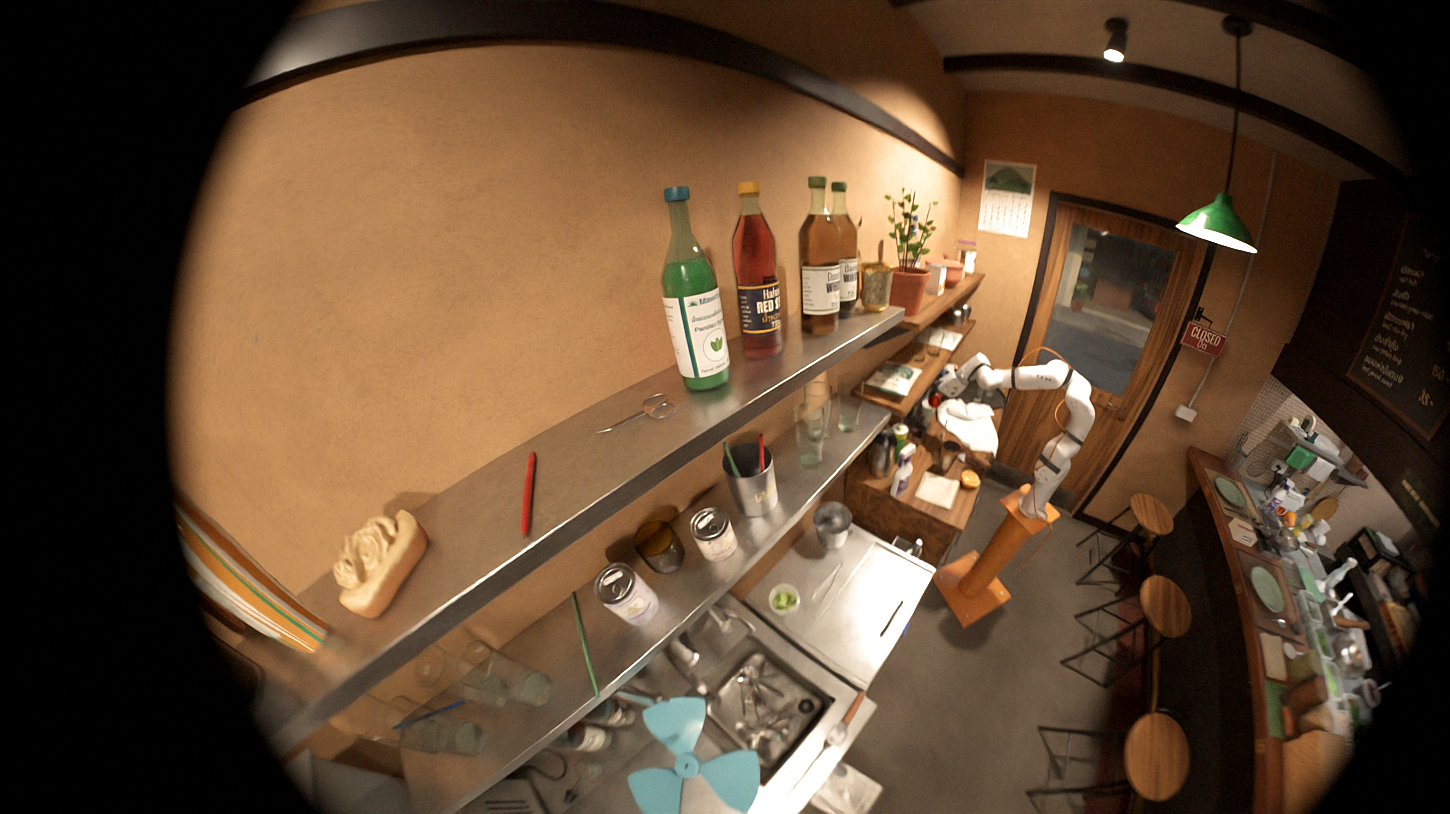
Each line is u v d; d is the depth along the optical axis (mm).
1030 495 1089
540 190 247
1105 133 874
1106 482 1628
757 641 725
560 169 254
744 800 355
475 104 141
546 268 290
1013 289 1602
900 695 1121
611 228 339
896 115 762
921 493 1174
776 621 858
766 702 670
